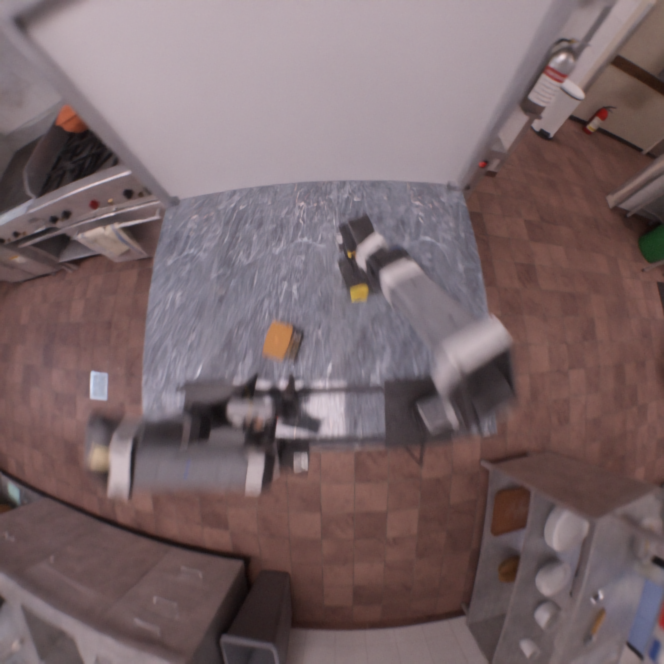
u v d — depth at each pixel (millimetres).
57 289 1640
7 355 1542
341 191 805
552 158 1808
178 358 718
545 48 267
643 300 1548
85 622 451
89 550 882
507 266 1600
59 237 1449
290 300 742
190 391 675
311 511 1356
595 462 1333
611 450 1339
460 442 1412
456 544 1288
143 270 1635
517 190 1719
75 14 170
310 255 765
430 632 1028
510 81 384
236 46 336
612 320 1521
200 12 250
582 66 1413
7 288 1676
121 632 490
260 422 478
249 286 752
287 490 1382
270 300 743
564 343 1500
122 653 417
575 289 1569
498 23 262
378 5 269
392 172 769
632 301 1547
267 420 456
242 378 706
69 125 712
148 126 482
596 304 1546
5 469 1333
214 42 317
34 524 865
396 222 782
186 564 1046
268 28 308
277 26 307
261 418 455
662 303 1535
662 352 1456
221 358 717
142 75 341
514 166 1768
